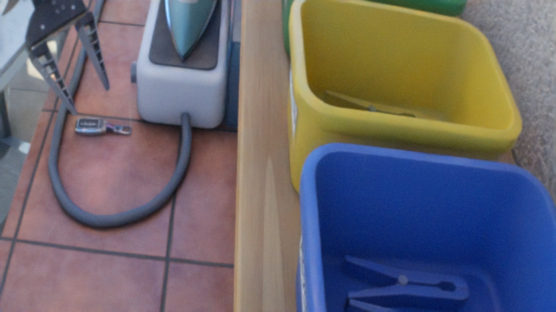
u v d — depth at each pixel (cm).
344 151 27.4
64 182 91.4
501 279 31.1
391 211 29.6
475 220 30.3
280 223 32.8
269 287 30.1
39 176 91.2
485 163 28.5
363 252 31.2
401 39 37.4
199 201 93.6
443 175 28.4
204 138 102.6
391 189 28.8
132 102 105.5
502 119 32.8
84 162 94.7
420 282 30.0
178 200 93.0
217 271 85.8
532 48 38.3
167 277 83.7
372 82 39.2
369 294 29.0
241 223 32.4
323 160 27.0
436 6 38.5
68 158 94.6
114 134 99.8
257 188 34.2
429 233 30.6
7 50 130.1
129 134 100.0
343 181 28.4
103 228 87.2
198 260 86.5
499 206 29.7
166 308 80.5
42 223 85.7
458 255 31.7
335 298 29.8
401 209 29.6
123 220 87.2
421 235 30.7
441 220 30.1
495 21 44.3
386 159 27.7
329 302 29.6
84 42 99.6
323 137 30.5
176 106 99.3
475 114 36.3
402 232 30.5
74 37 114.9
